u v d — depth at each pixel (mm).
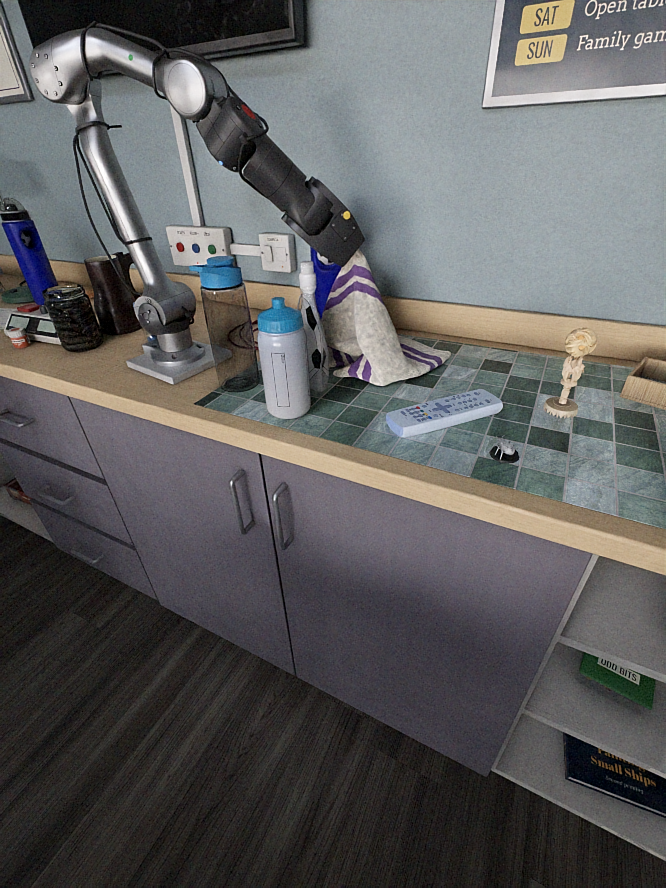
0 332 1084
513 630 655
